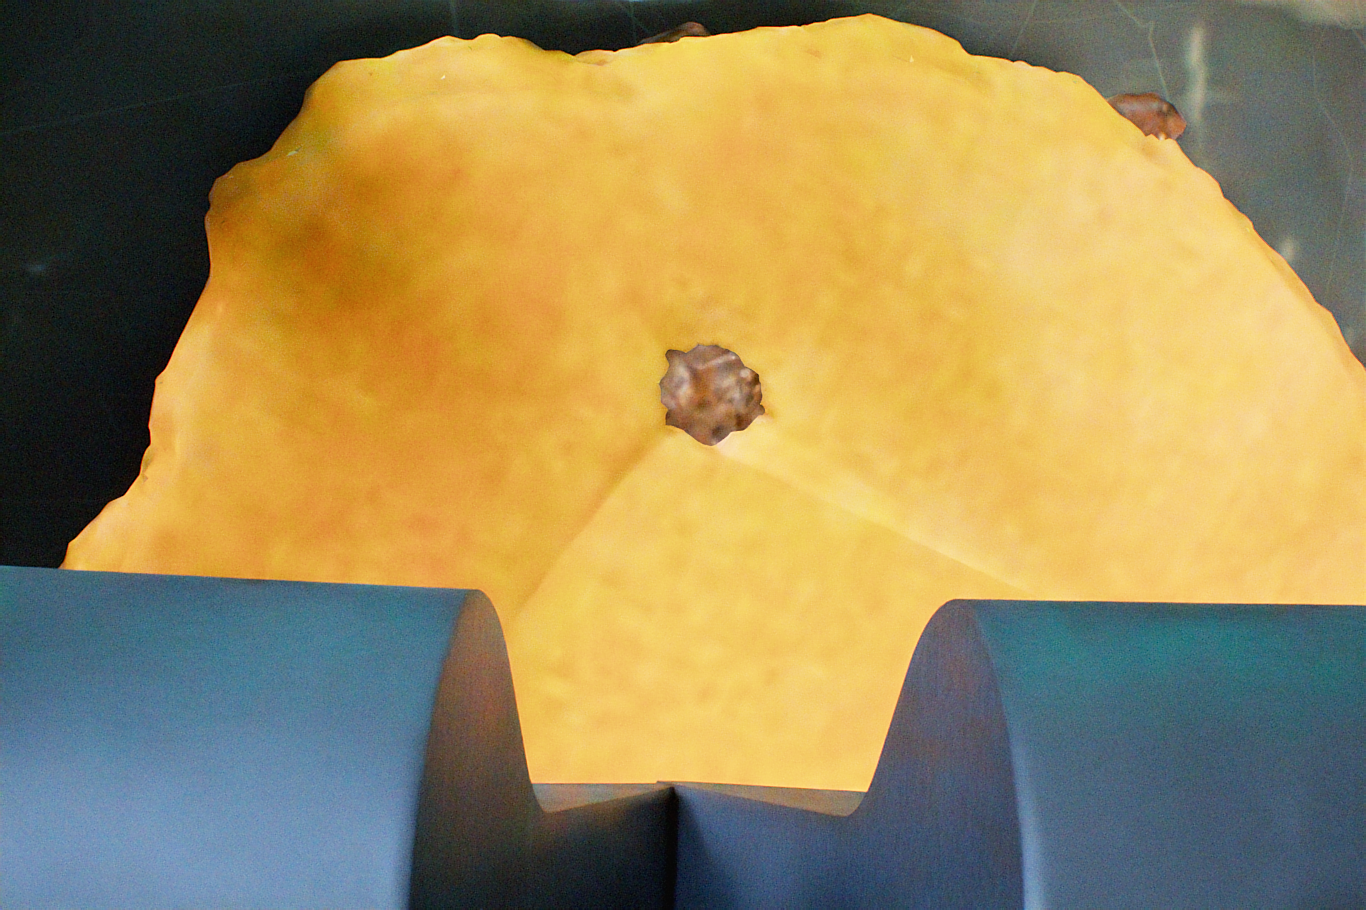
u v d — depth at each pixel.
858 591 0.152
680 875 0.117
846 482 0.150
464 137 0.137
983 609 0.060
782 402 0.147
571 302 0.141
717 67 0.141
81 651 0.057
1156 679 0.058
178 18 0.148
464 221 0.139
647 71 0.140
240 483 0.139
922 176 0.146
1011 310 0.150
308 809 0.054
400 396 0.140
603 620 0.147
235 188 0.136
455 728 0.059
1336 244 0.179
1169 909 0.054
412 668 0.057
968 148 0.146
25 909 0.053
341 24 0.151
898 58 0.144
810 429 0.148
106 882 0.053
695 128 0.141
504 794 0.067
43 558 0.156
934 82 0.145
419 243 0.138
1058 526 0.155
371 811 0.054
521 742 0.070
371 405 0.140
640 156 0.140
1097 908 0.054
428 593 0.060
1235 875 0.054
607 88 0.140
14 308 0.150
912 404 0.150
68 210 0.149
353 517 0.141
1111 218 0.150
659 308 0.143
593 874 0.088
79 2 0.145
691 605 0.149
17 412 0.152
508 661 0.067
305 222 0.136
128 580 0.060
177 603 0.059
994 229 0.148
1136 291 0.152
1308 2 0.172
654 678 0.149
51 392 0.152
